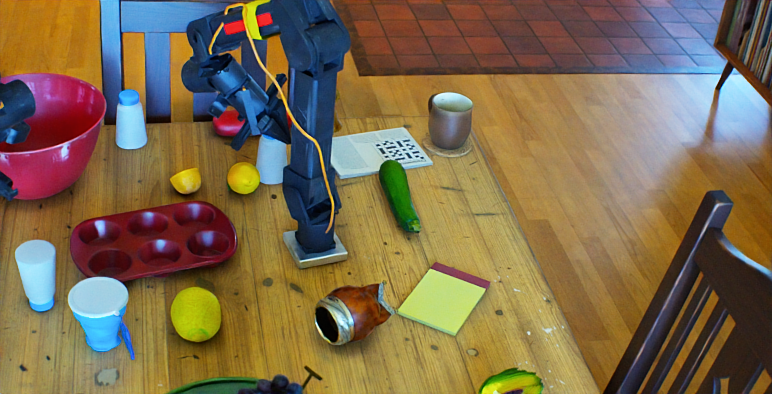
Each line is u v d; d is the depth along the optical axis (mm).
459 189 1939
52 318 1554
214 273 1679
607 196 3333
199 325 1501
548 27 4372
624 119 3766
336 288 1556
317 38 1501
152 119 2120
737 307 1298
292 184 1664
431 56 4045
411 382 1512
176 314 1512
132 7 1997
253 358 1525
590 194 3334
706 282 1380
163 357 1509
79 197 1818
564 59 4130
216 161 1949
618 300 2899
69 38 3944
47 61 3778
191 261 1648
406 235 1807
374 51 4040
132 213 1739
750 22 3818
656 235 3176
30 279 1508
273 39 4057
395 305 1652
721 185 3451
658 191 3385
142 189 1854
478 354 1573
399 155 2007
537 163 3462
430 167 1992
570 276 2973
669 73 4115
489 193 1936
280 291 1656
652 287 2960
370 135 2058
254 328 1579
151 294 1622
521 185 3343
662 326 1483
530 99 3826
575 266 3013
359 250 1761
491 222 1860
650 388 1492
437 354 1566
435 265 1731
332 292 1546
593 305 2873
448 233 1822
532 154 3506
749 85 4107
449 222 1849
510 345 1595
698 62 4235
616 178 3428
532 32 4314
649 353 1513
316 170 1641
